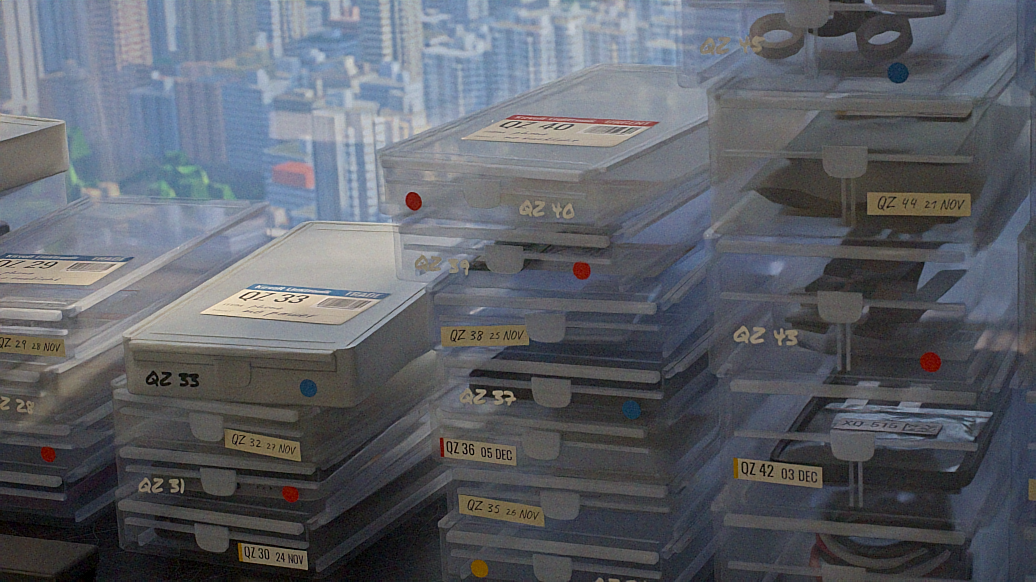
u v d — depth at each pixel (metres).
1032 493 0.855
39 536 1.036
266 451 0.964
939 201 0.834
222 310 1.001
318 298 1.011
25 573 0.896
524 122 0.977
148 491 0.998
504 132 0.961
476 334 0.926
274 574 0.983
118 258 1.088
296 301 1.009
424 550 1.000
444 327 0.930
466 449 0.949
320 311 0.993
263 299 1.014
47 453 1.033
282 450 0.960
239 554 0.988
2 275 1.071
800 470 0.875
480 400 0.932
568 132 0.955
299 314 0.990
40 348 1.023
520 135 0.954
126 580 0.985
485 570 0.955
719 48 0.851
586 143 0.935
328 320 0.980
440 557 0.992
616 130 0.953
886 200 0.840
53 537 1.034
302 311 0.994
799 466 0.875
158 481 0.995
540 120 0.979
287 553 0.978
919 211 0.838
